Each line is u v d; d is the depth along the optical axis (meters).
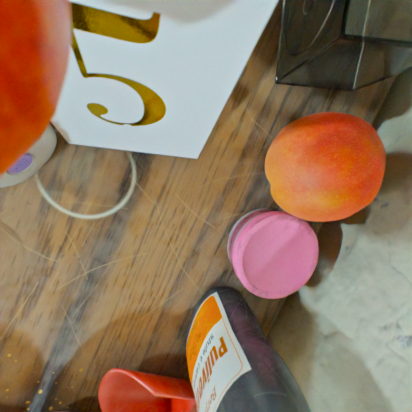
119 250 0.203
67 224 0.191
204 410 0.148
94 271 0.202
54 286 0.198
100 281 0.205
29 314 0.199
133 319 0.218
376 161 0.147
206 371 0.163
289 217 0.188
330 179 0.147
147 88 0.115
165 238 0.209
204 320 0.194
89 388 0.222
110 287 0.208
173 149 0.184
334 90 0.214
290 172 0.160
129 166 0.192
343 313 0.204
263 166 0.214
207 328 0.185
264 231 0.188
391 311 0.172
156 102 0.125
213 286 0.227
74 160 0.183
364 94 0.220
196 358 0.185
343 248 0.228
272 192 0.187
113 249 0.202
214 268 0.224
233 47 0.090
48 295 0.199
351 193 0.149
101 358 0.219
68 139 0.174
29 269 0.192
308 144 0.151
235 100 0.198
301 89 0.208
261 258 0.192
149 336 0.224
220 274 0.226
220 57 0.095
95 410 0.227
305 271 0.203
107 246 0.201
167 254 0.212
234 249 0.193
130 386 0.215
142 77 0.107
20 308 0.196
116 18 0.081
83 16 0.081
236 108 0.200
